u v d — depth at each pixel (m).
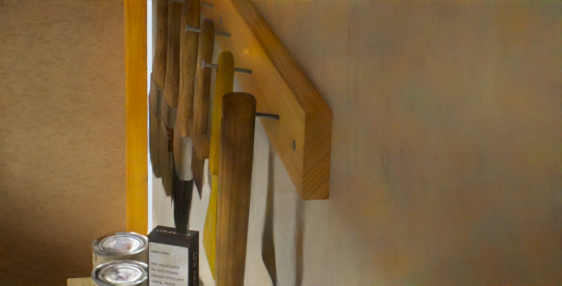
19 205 2.383
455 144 0.549
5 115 2.326
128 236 1.603
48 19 2.293
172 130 1.344
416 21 0.604
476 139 0.522
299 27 0.892
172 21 1.332
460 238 0.546
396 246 0.650
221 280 0.895
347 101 0.751
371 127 0.695
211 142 1.004
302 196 0.805
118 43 2.339
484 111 0.511
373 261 0.699
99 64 2.342
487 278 0.513
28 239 2.407
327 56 0.803
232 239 0.883
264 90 0.938
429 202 0.590
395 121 0.646
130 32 2.248
